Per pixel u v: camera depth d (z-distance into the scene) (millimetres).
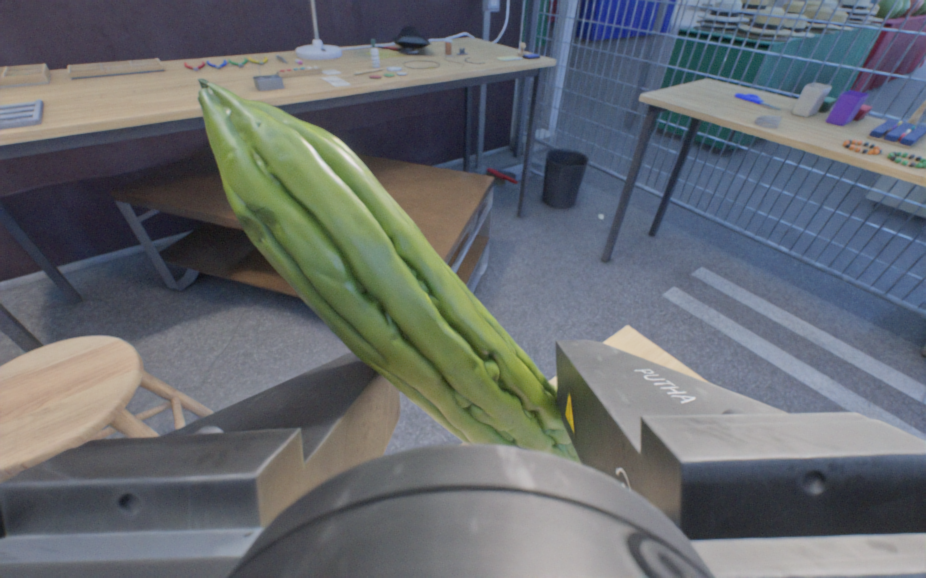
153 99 1041
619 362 109
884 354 1502
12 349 1345
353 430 88
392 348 94
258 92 1129
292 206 78
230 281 1660
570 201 2237
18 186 1447
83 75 1153
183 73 1250
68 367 780
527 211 2221
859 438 53
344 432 82
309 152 78
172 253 1529
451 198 1389
